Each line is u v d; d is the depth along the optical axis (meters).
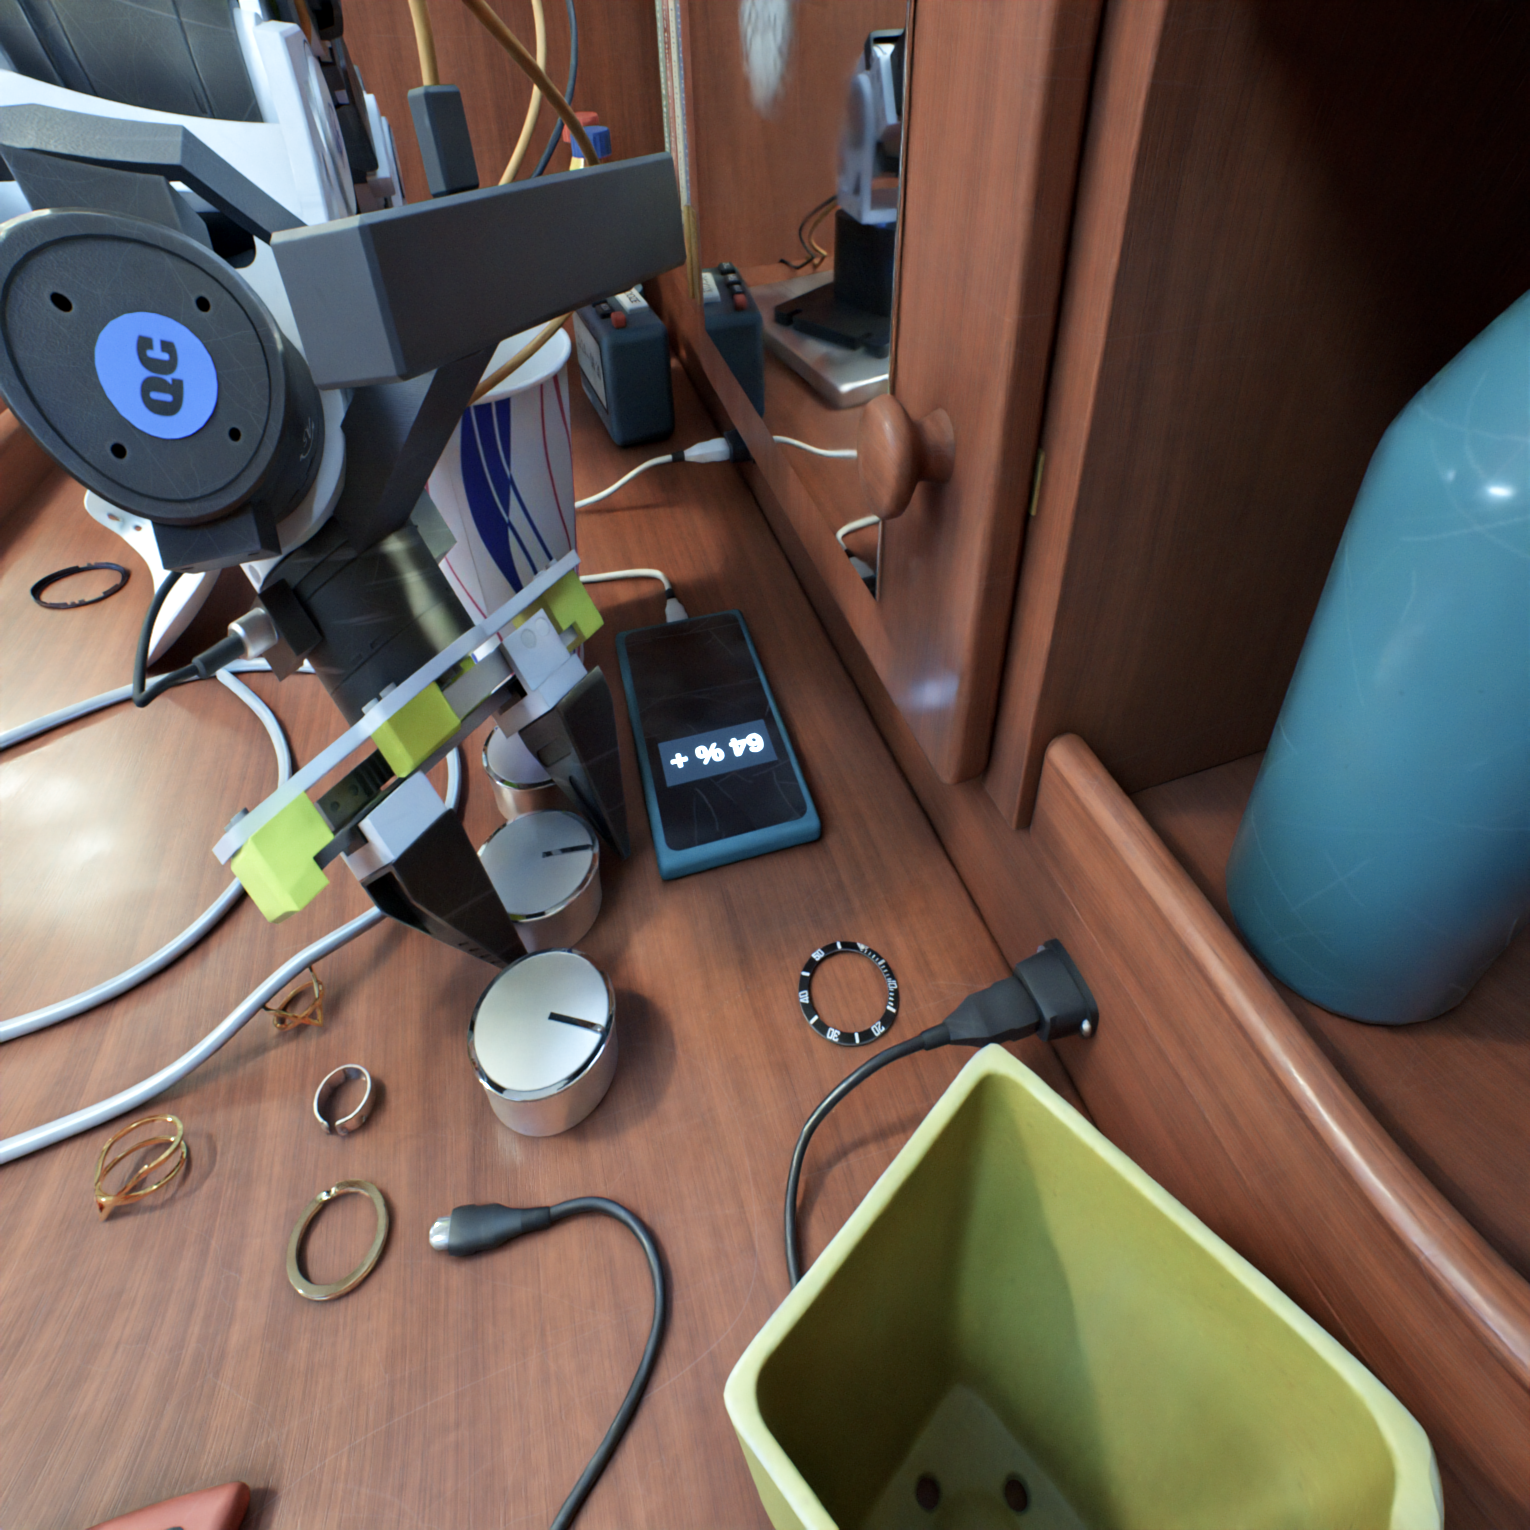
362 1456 0.221
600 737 0.339
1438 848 0.203
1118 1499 0.199
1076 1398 0.203
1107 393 0.214
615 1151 0.275
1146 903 0.235
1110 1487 0.200
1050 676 0.259
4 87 0.235
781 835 0.354
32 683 0.448
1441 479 0.180
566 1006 0.283
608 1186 0.267
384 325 0.169
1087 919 0.265
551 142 0.317
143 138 0.218
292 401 0.217
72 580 0.518
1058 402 0.228
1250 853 0.251
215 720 0.426
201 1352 0.240
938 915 0.335
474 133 0.787
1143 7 0.177
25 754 0.411
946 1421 0.219
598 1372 0.233
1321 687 0.216
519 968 0.295
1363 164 0.206
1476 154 0.216
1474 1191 0.211
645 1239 0.252
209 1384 0.235
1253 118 0.190
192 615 0.440
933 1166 0.184
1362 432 0.250
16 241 0.200
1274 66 0.186
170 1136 0.279
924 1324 0.213
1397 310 0.231
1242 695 0.295
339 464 0.259
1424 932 0.216
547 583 0.345
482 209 0.188
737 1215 0.261
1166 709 0.285
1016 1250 0.207
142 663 0.254
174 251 0.206
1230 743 0.307
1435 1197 0.174
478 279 0.189
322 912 0.343
